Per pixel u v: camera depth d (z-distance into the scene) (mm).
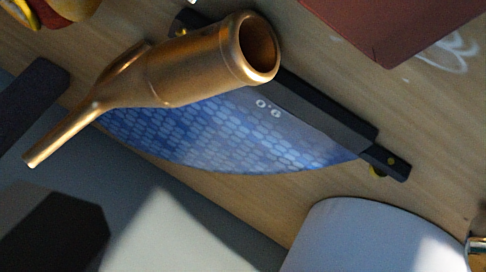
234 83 324
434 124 366
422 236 444
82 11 332
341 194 472
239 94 393
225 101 407
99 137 545
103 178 533
